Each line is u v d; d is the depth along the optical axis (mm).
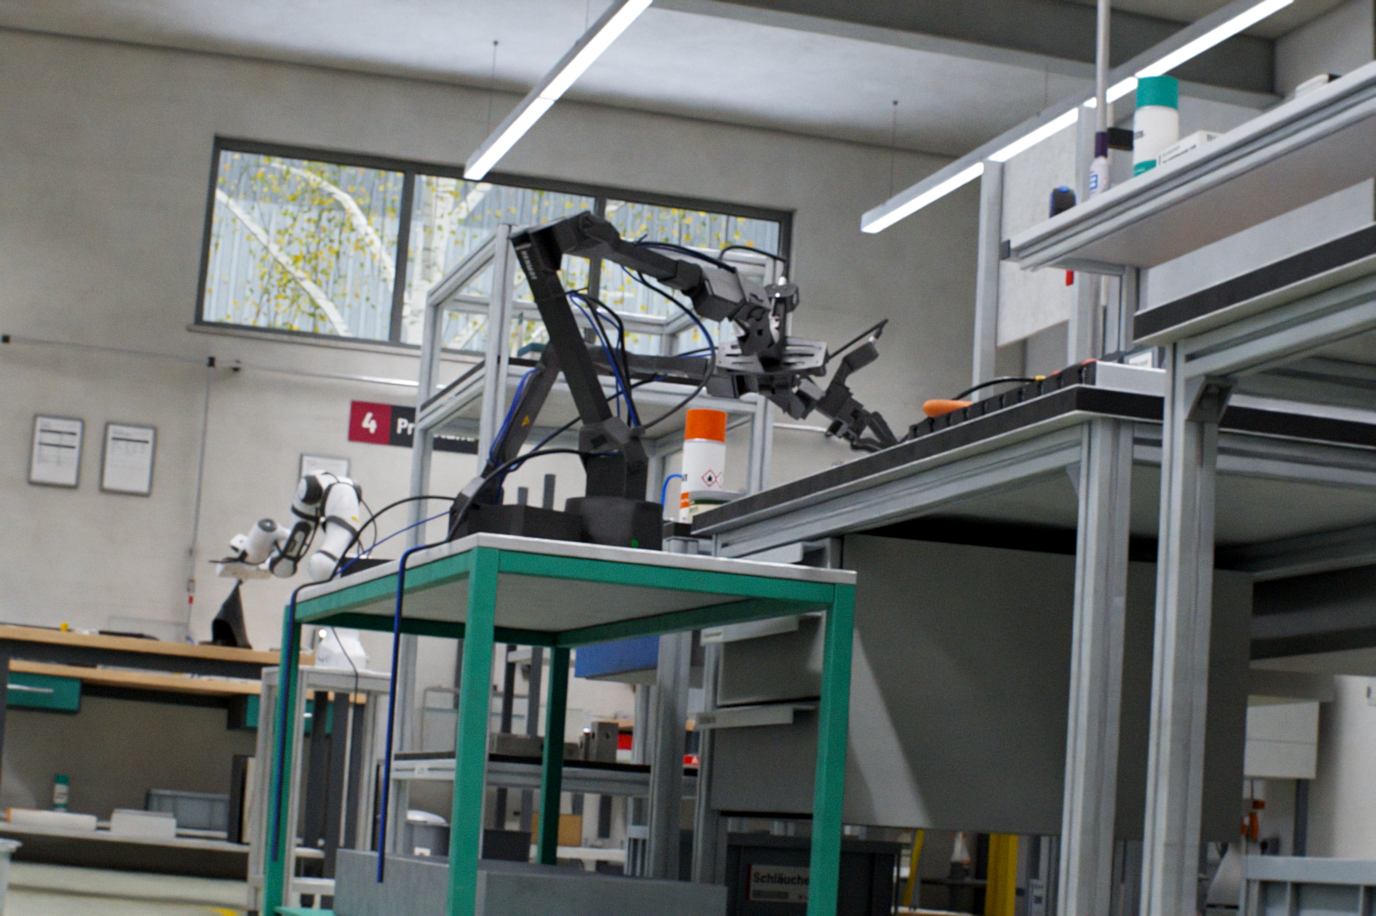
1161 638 2362
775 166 13145
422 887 3301
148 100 12197
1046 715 3342
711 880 3657
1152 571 3415
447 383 12479
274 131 12371
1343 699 10013
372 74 12558
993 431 2720
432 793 12198
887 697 3278
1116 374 2578
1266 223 11054
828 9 10488
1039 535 3522
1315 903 2189
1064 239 3777
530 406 3853
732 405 5423
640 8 9440
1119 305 3986
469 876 2858
